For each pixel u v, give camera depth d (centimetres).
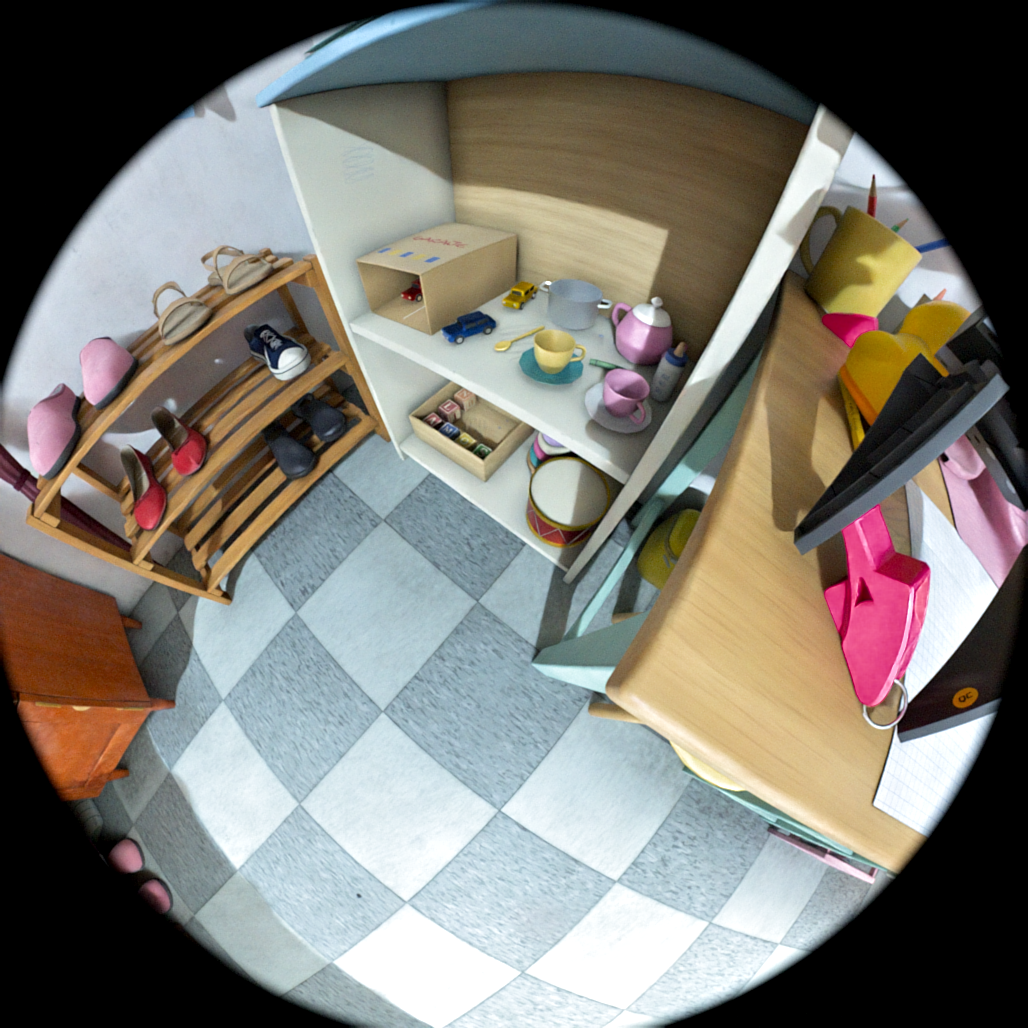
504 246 38.5
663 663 7.0
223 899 30.2
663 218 26.9
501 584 66.4
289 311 57.3
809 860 35.1
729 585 7.8
